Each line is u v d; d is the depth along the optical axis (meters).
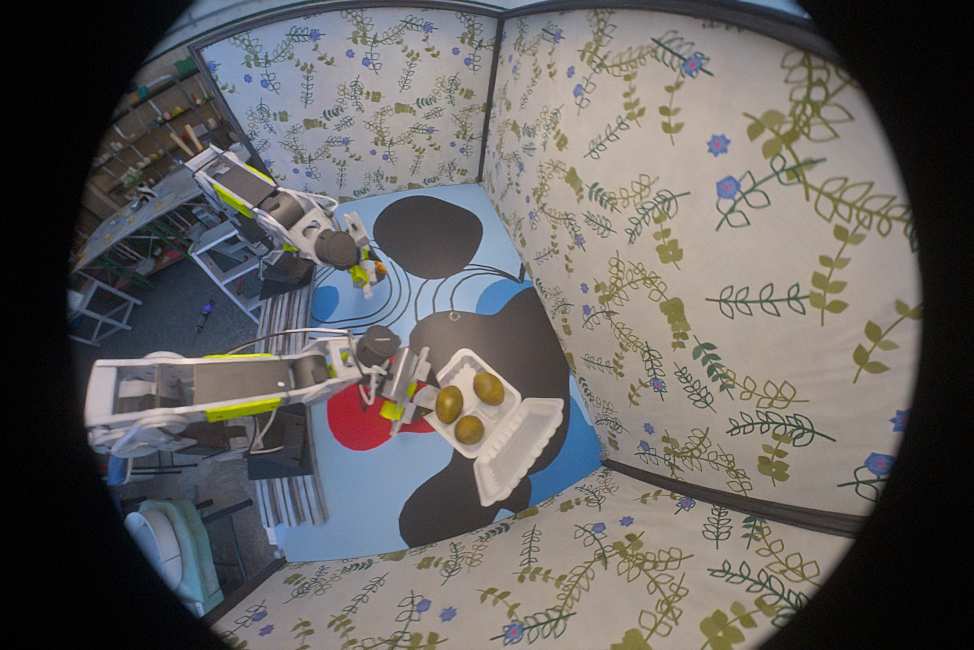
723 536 0.106
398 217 0.743
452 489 0.381
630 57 0.156
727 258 0.158
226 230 0.618
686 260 0.210
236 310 1.090
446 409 0.410
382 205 0.767
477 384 0.434
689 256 0.205
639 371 0.327
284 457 0.288
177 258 0.918
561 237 0.474
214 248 0.662
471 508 0.365
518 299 0.649
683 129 0.152
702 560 0.097
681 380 0.243
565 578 0.163
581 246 0.415
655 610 0.074
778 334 0.114
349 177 0.660
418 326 0.556
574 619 0.100
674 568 0.109
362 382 0.300
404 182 0.793
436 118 0.588
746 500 0.119
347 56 0.303
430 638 0.096
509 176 0.637
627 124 0.217
